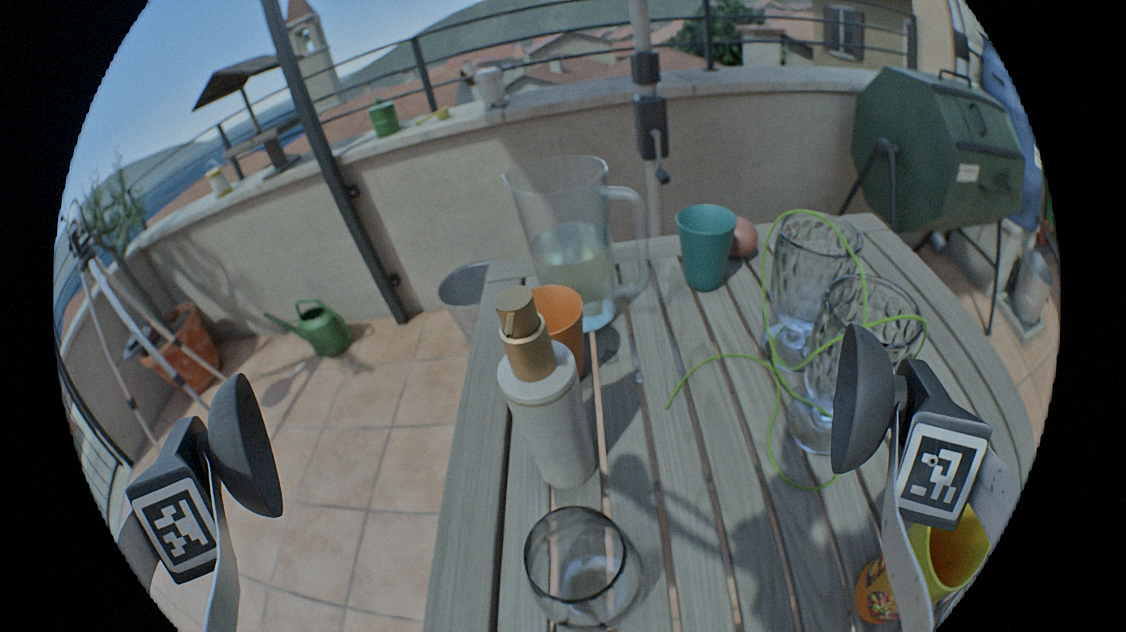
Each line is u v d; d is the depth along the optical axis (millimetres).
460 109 1437
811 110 1216
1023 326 930
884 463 285
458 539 319
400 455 1224
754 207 1482
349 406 1428
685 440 361
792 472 309
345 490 1136
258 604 801
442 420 1316
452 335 1653
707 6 1196
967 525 145
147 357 1411
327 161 1268
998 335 1007
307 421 1394
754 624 220
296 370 1647
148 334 1008
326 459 1242
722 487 317
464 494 355
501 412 426
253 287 1733
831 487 287
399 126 1353
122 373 1311
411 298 1778
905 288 442
